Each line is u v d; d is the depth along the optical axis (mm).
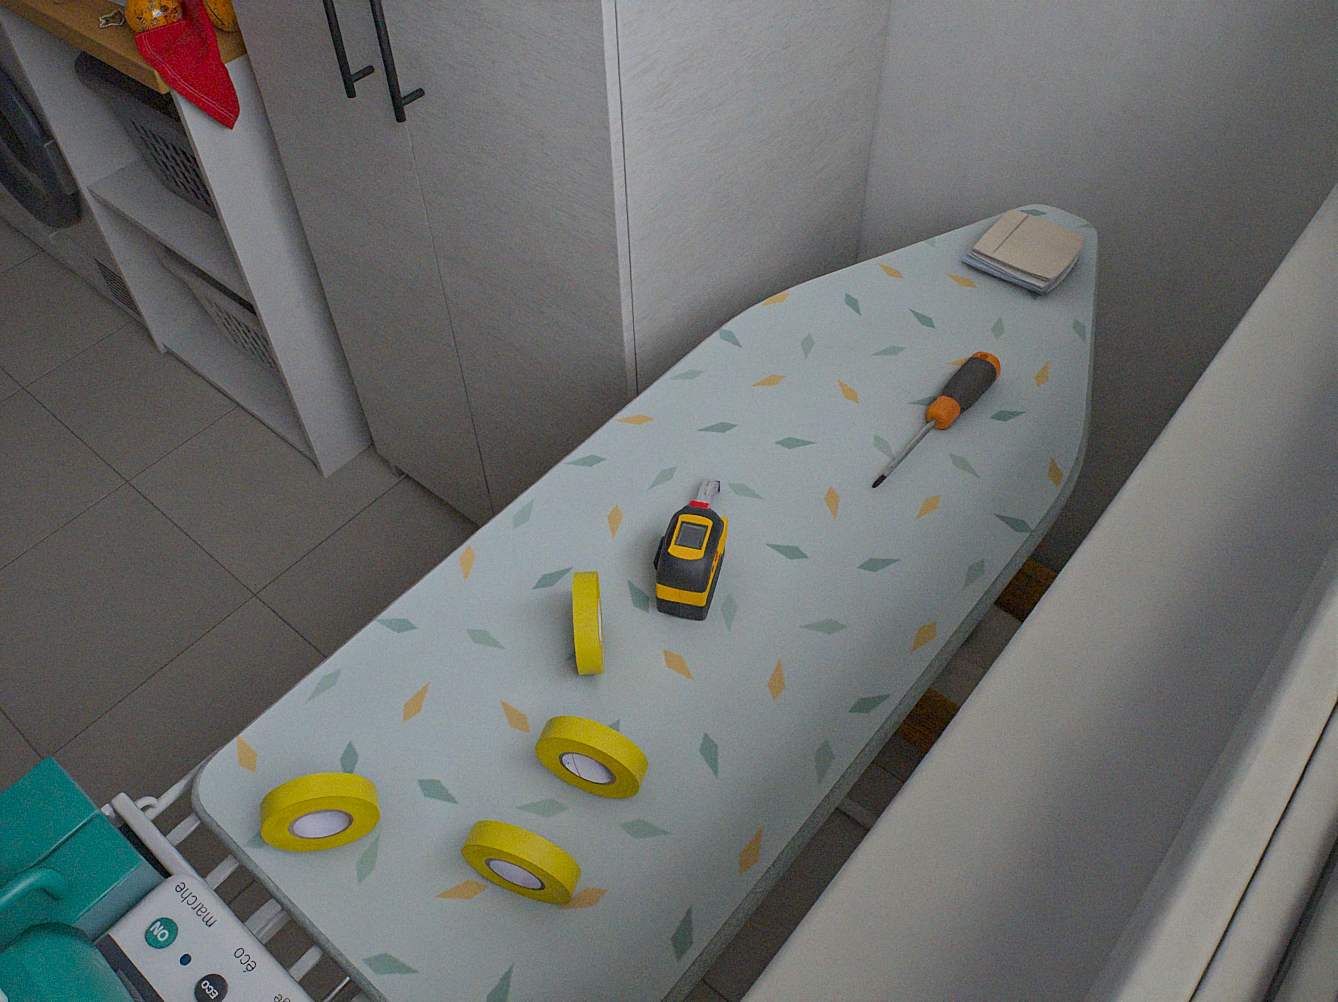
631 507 980
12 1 1686
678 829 783
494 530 966
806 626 894
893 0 1398
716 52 1154
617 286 1241
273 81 1479
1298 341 632
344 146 1459
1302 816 340
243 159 1673
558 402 1503
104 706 1856
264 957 620
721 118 1225
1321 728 362
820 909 425
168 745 1805
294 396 2009
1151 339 1456
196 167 1861
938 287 1171
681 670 869
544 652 883
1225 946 315
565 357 1416
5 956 546
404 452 2017
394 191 1444
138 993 590
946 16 1363
